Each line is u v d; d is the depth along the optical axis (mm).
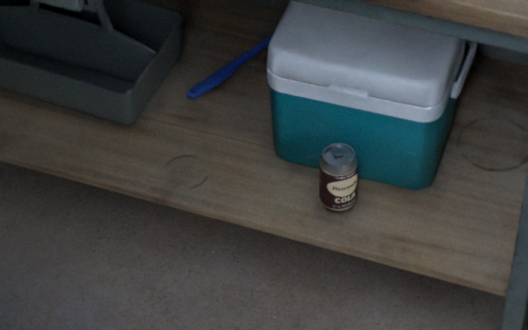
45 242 2837
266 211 2507
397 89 2354
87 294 2745
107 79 2742
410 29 2421
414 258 2426
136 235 2843
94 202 2906
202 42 2812
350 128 2461
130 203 2901
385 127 2430
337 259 2786
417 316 2687
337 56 2381
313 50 2392
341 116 2446
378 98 2383
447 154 2588
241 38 2817
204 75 2748
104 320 2702
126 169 2585
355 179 2453
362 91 2379
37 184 2944
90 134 2648
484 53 2778
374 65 2363
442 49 2385
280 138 2545
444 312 2692
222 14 2867
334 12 2456
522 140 2606
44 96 2693
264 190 2541
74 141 2637
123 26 2809
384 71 2353
